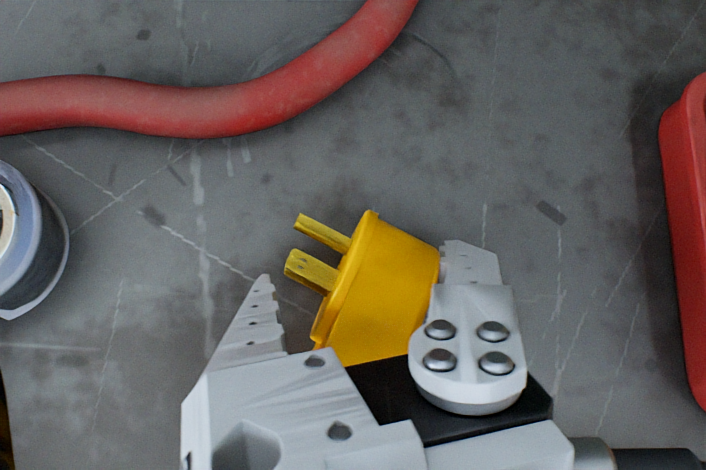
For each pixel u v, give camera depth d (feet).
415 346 0.373
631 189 0.720
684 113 0.666
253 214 0.682
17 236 0.568
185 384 0.630
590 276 0.689
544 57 0.759
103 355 0.632
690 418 0.655
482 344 0.367
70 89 0.647
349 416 0.338
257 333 0.479
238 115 0.659
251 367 0.392
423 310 0.533
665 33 0.780
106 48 0.723
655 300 0.687
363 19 0.695
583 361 0.663
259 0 0.754
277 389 0.368
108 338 0.637
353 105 0.725
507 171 0.716
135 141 0.695
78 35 0.725
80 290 0.648
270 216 0.683
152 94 0.653
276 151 0.703
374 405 0.364
